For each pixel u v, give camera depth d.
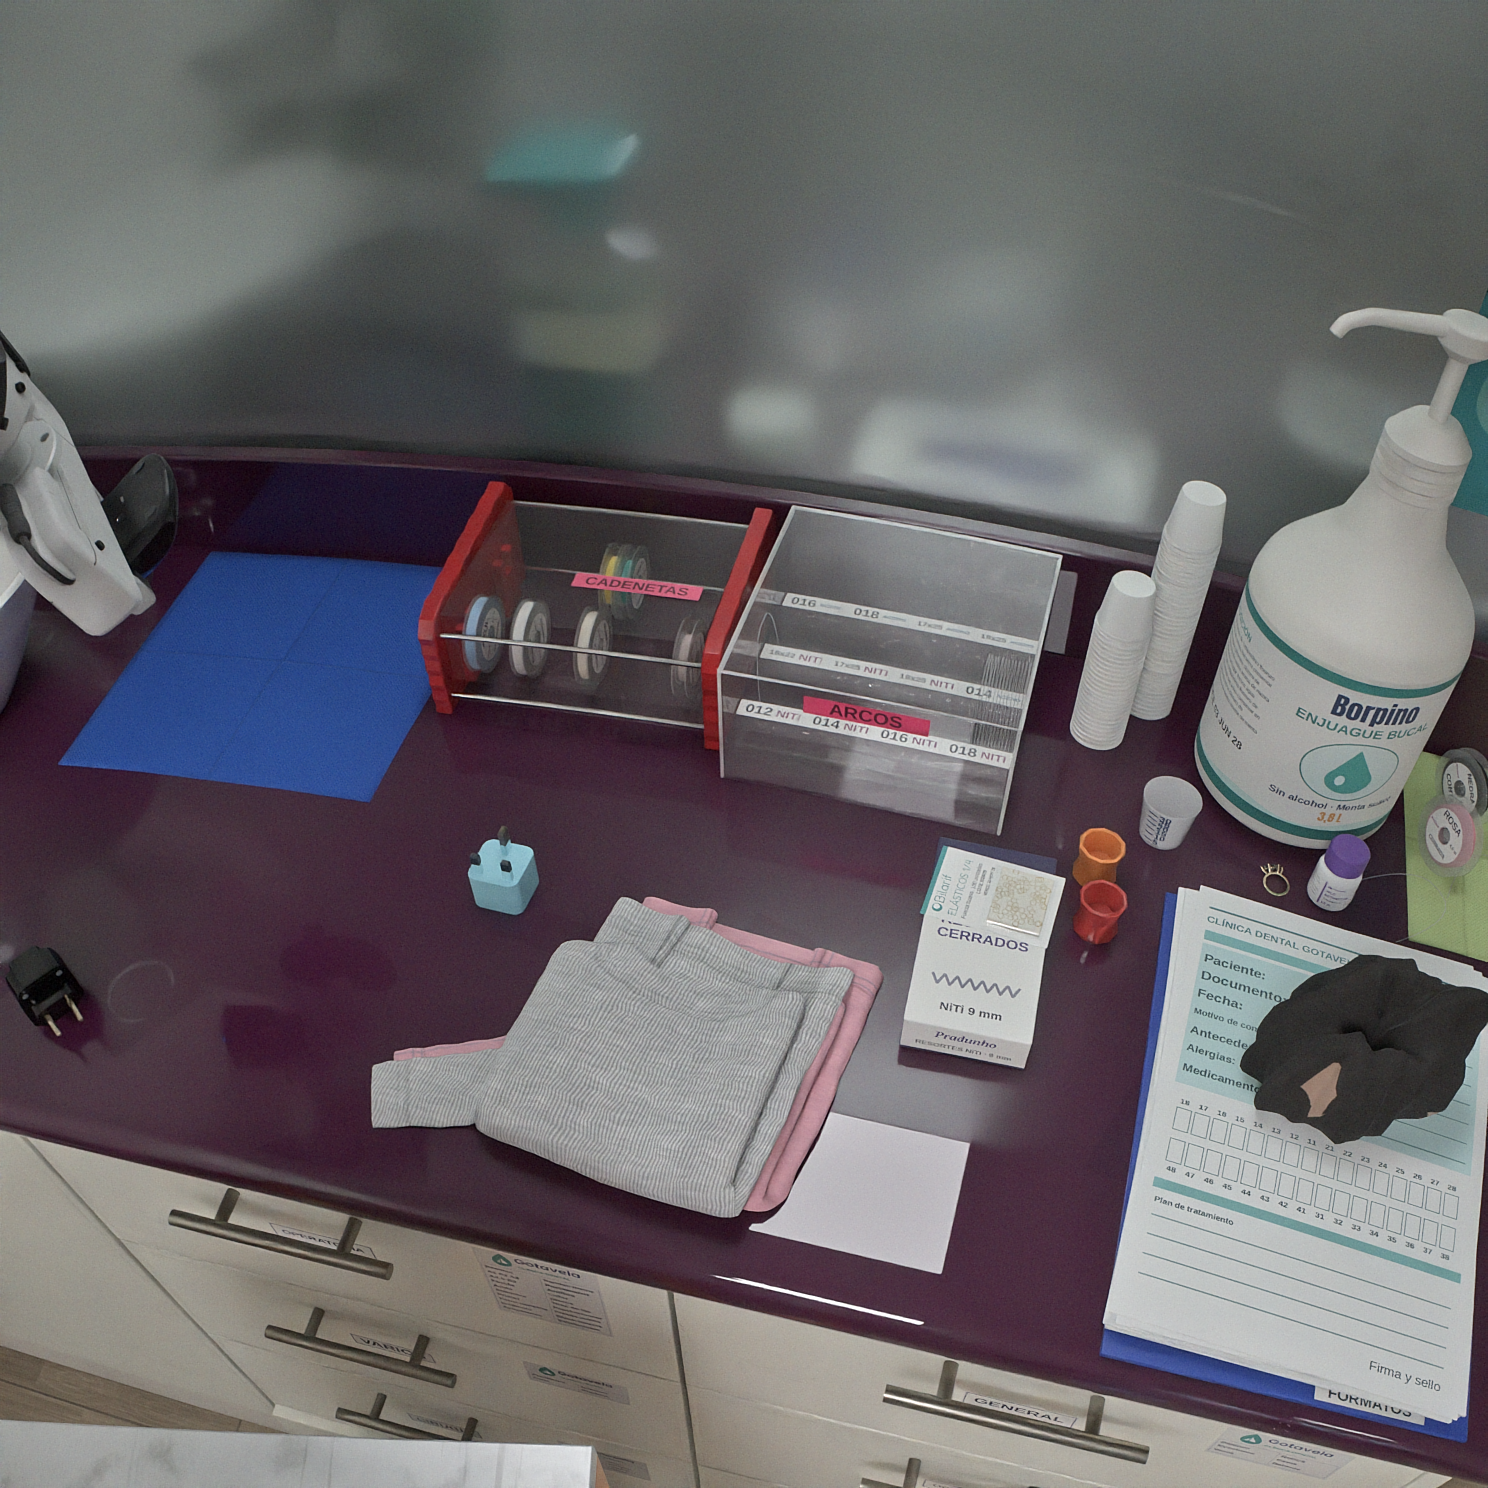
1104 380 0.800
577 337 0.868
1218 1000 0.839
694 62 0.661
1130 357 0.778
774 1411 1.041
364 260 0.835
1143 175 0.661
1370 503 0.703
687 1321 0.919
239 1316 1.211
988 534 0.918
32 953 0.859
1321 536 0.741
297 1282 1.073
